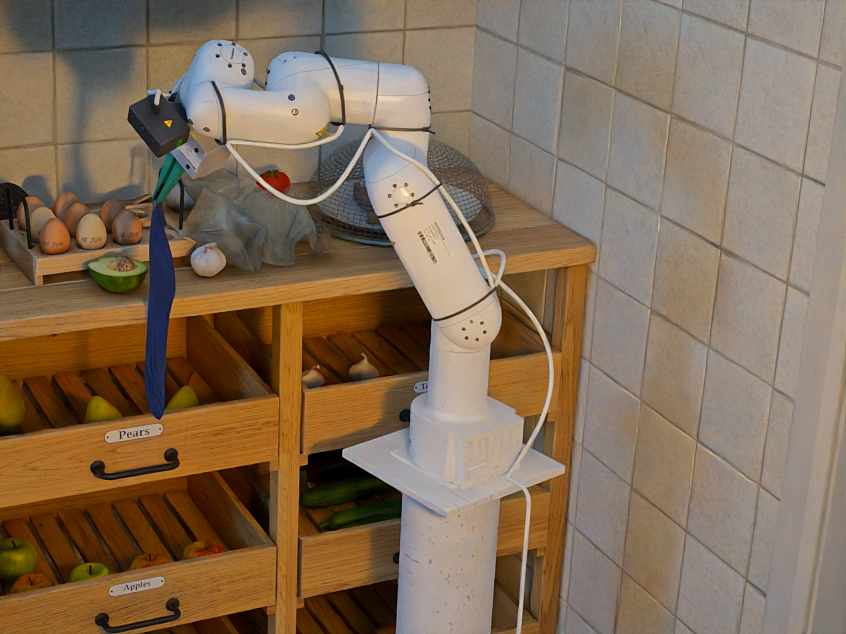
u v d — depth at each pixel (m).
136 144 2.746
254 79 2.128
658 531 2.622
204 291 2.399
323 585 2.679
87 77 2.669
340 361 2.876
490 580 2.343
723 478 2.445
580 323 2.730
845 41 2.088
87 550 2.750
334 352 2.911
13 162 2.666
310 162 2.900
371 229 2.632
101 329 2.783
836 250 2.137
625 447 2.679
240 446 2.516
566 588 2.913
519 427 2.256
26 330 2.284
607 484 2.744
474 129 3.002
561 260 2.643
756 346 2.334
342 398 2.566
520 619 2.286
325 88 2.053
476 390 2.232
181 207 2.494
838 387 2.177
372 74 2.068
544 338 2.194
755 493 2.379
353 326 3.000
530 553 3.015
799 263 2.226
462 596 2.314
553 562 2.891
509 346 2.862
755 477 2.374
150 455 2.453
